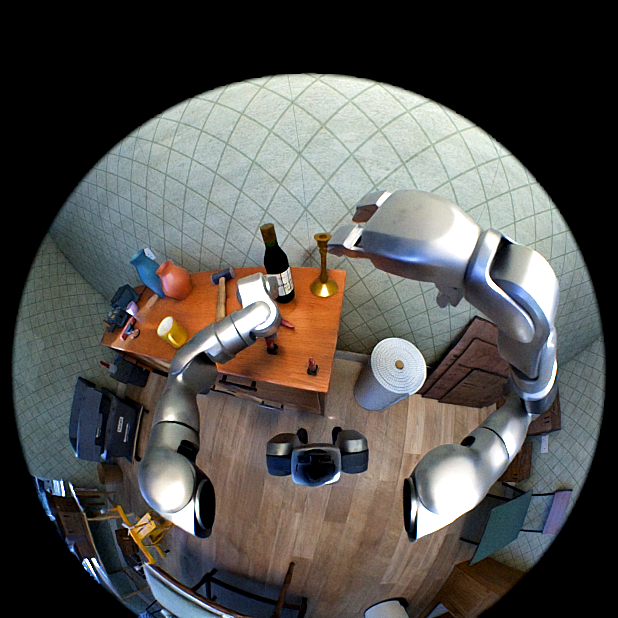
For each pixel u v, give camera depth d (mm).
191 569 747
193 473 137
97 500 681
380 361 799
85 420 588
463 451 111
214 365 273
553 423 367
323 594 685
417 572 663
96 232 276
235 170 275
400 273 112
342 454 485
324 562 831
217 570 780
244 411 1275
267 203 400
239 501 1043
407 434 1125
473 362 770
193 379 236
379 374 781
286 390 580
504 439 97
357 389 1140
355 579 734
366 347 1143
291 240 538
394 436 1132
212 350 236
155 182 221
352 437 532
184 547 852
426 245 78
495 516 430
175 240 523
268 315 246
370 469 1071
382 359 807
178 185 276
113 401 903
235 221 467
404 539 835
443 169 157
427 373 1240
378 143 162
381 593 620
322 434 1183
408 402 1203
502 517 403
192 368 230
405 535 848
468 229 58
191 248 578
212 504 156
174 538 880
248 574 786
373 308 791
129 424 1093
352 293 736
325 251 429
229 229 500
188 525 101
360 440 507
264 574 792
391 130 108
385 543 847
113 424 884
